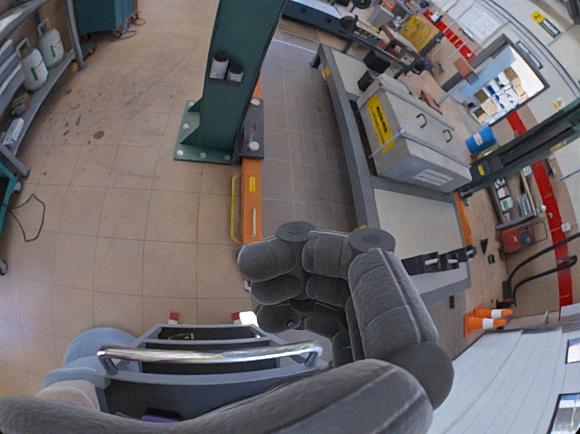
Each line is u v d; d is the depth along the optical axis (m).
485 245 2.413
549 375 0.547
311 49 2.339
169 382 0.283
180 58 1.561
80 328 0.757
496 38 2.434
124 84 1.284
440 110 3.238
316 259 0.075
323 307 0.096
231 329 0.954
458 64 2.407
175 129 1.345
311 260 0.076
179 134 1.324
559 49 1.134
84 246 0.909
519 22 1.695
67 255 0.845
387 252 0.064
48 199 0.858
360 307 0.053
